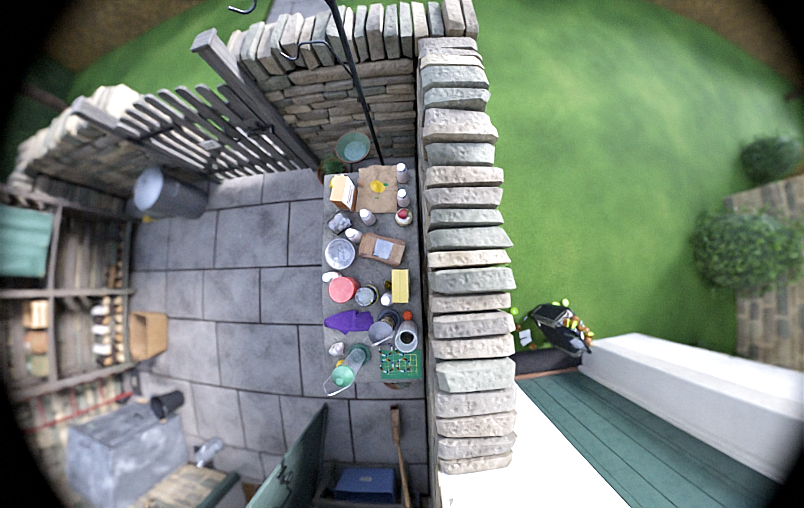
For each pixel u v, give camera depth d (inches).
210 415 62.05
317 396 63.35
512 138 69.68
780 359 41.61
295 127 51.93
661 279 64.36
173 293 66.74
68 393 40.99
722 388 24.02
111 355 54.66
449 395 23.57
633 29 77.90
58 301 43.40
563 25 76.57
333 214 37.70
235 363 64.25
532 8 77.63
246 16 78.96
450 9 28.66
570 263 65.23
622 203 67.29
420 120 34.33
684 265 64.79
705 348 56.60
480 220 26.10
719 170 69.26
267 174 71.02
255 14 78.88
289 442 61.46
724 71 77.35
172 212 58.75
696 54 77.80
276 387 63.52
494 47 74.26
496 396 23.11
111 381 58.22
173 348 64.56
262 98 38.50
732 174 69.18
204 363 64.14
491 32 75.28
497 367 23.36
